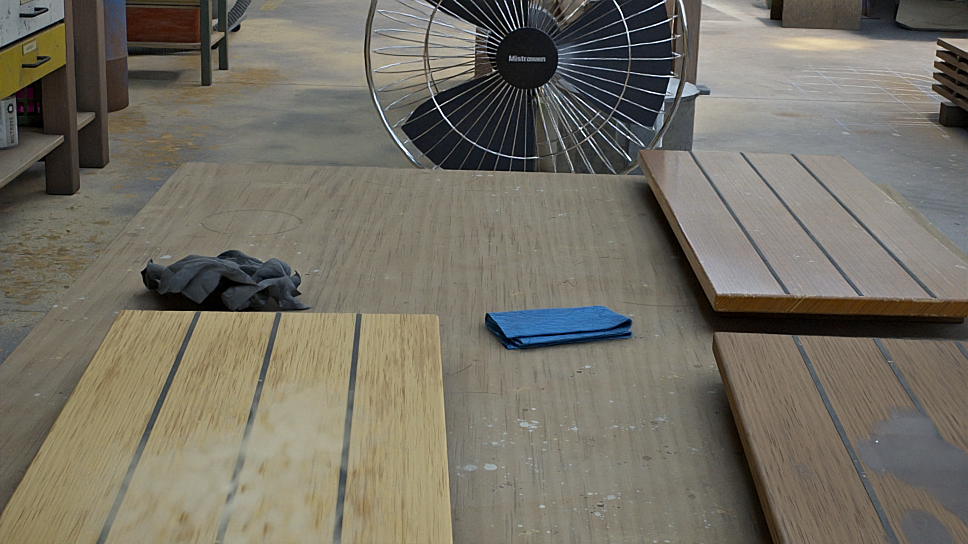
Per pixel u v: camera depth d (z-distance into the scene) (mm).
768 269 1280
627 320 1215
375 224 1532
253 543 769
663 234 1528
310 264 1388
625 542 866
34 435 988
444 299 1298
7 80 3941
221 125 5750
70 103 4565
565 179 1753
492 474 951
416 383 996
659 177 1606
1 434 988
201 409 941
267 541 771
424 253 1435
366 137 5609
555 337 1188
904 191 5017
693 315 1275
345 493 829
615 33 1936
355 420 931
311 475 851
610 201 1656
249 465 860
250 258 1324
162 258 1393
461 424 1029
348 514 804
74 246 4086
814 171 1658
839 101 6692
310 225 1521
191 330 1084
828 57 8000
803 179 1618
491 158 1986
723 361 1058
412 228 1521
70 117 4570
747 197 1530
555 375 1126
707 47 8222
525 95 1971
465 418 1040
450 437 1007
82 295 1279
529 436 1012
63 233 4212
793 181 1607
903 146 5750
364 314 1131
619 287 1347
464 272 1378
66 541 764
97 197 4618
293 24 8639
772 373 1033
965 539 796
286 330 1091
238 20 8015
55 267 3895
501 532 874
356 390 980
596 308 1250
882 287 1238
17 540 763
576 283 1355
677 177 1609
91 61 4893
